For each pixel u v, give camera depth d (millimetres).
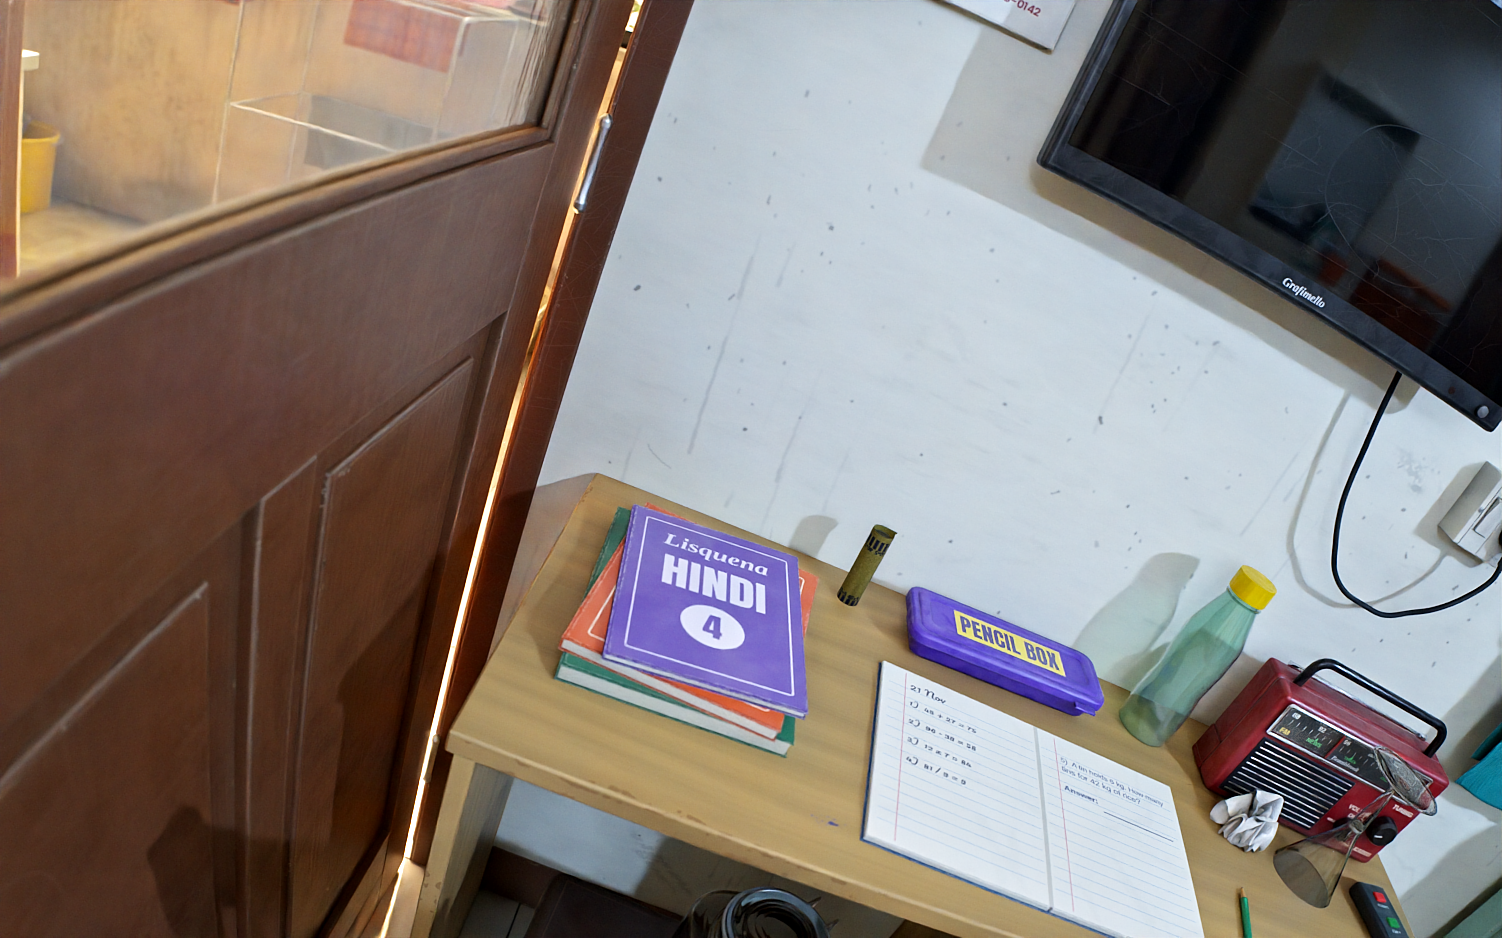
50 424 284
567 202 795
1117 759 900
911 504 941
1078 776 843
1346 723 827
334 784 875
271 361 423
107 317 290
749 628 793
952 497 928
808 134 752
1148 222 737
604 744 686
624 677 724
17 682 318
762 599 833
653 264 845
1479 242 602
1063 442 872
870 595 973
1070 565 946
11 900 371
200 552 455
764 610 821
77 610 344
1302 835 916
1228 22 563
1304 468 831
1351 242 632
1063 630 992
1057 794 811
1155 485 877
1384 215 613
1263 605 831
